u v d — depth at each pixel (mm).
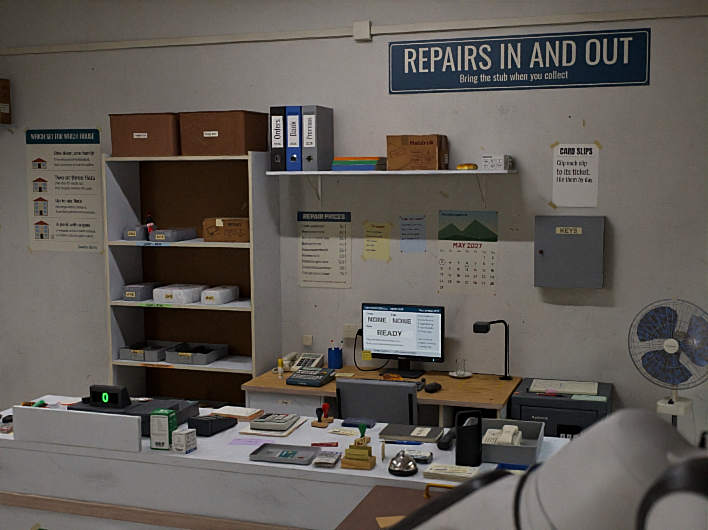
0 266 5575
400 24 4612
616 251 4413
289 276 4972
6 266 5560
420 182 4687
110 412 3084
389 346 4681
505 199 4558
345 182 4816
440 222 4673
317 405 4394
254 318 4687
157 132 4782
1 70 5430
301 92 4843
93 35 5208
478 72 4534
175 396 5263
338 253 4865
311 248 4911
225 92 4983
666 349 4079
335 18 4743
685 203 4292
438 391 4325
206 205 5077
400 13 4632
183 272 5166
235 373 5125
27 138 5419
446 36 4569
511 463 2736
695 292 4317
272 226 4867
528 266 4555
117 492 2930
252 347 4707
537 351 4583
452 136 4610
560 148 4446
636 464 737
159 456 2864
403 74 4655
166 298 4878
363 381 4214
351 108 4764
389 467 2682
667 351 4077
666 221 4326
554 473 790
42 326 5521
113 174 4951
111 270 4957
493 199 4577
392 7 4642
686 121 4254
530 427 2984
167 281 5204
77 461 2967
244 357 5048
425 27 4573
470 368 4702
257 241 4696
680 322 4116
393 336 4667
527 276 4561
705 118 4227
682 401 4153
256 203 4672
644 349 4417
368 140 4753
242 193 5000
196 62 5020
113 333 4991
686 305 4336
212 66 4992
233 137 4644
